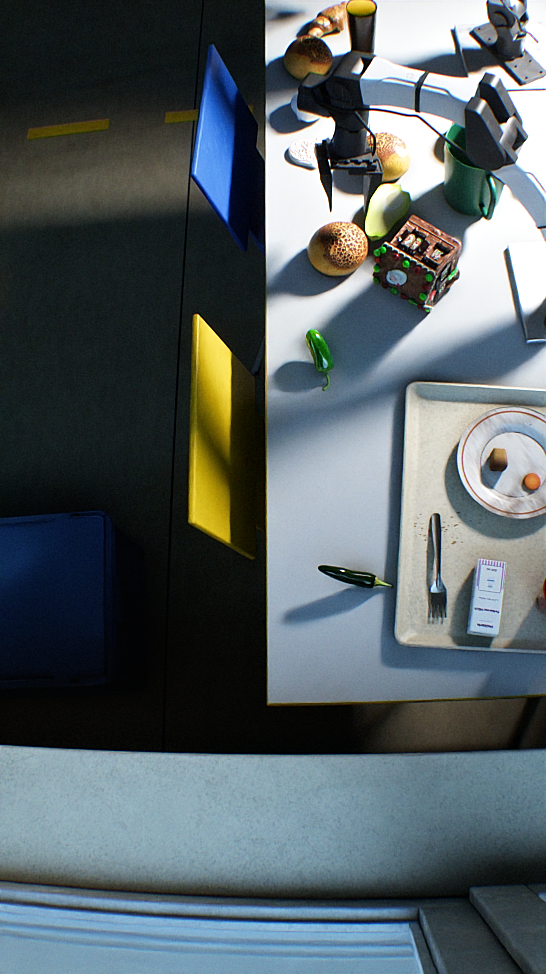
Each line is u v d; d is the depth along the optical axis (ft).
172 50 8.940
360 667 4.195
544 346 4.647
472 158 3.935
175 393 7.497
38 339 7.845
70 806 3.601
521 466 4.409
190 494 4.275
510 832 3.370
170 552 7.029
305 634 4.279
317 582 4.358
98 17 9.293
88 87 8.889
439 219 4.990
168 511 7.148
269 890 3.400
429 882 3.341
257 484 5.231
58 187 8.436
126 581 6.529
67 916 3.230
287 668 4.233
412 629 4.220
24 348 7.831
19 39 9.333
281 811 3.507
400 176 5.058
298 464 4.576
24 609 5.919
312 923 3.136
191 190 8.219
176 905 3.250
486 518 4.362
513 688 4.074
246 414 5.175
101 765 3.648
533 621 4.164
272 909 3.208
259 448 5.350
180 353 7.622
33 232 8.276
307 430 4.634
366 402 4.650
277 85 5.486
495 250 4.880
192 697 6.624
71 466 7.380
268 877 3.419
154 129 8.552
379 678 4.167
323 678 4.197
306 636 4.275
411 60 5.450
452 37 5.494
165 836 3.519
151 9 9.231
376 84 3.859
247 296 7.740
